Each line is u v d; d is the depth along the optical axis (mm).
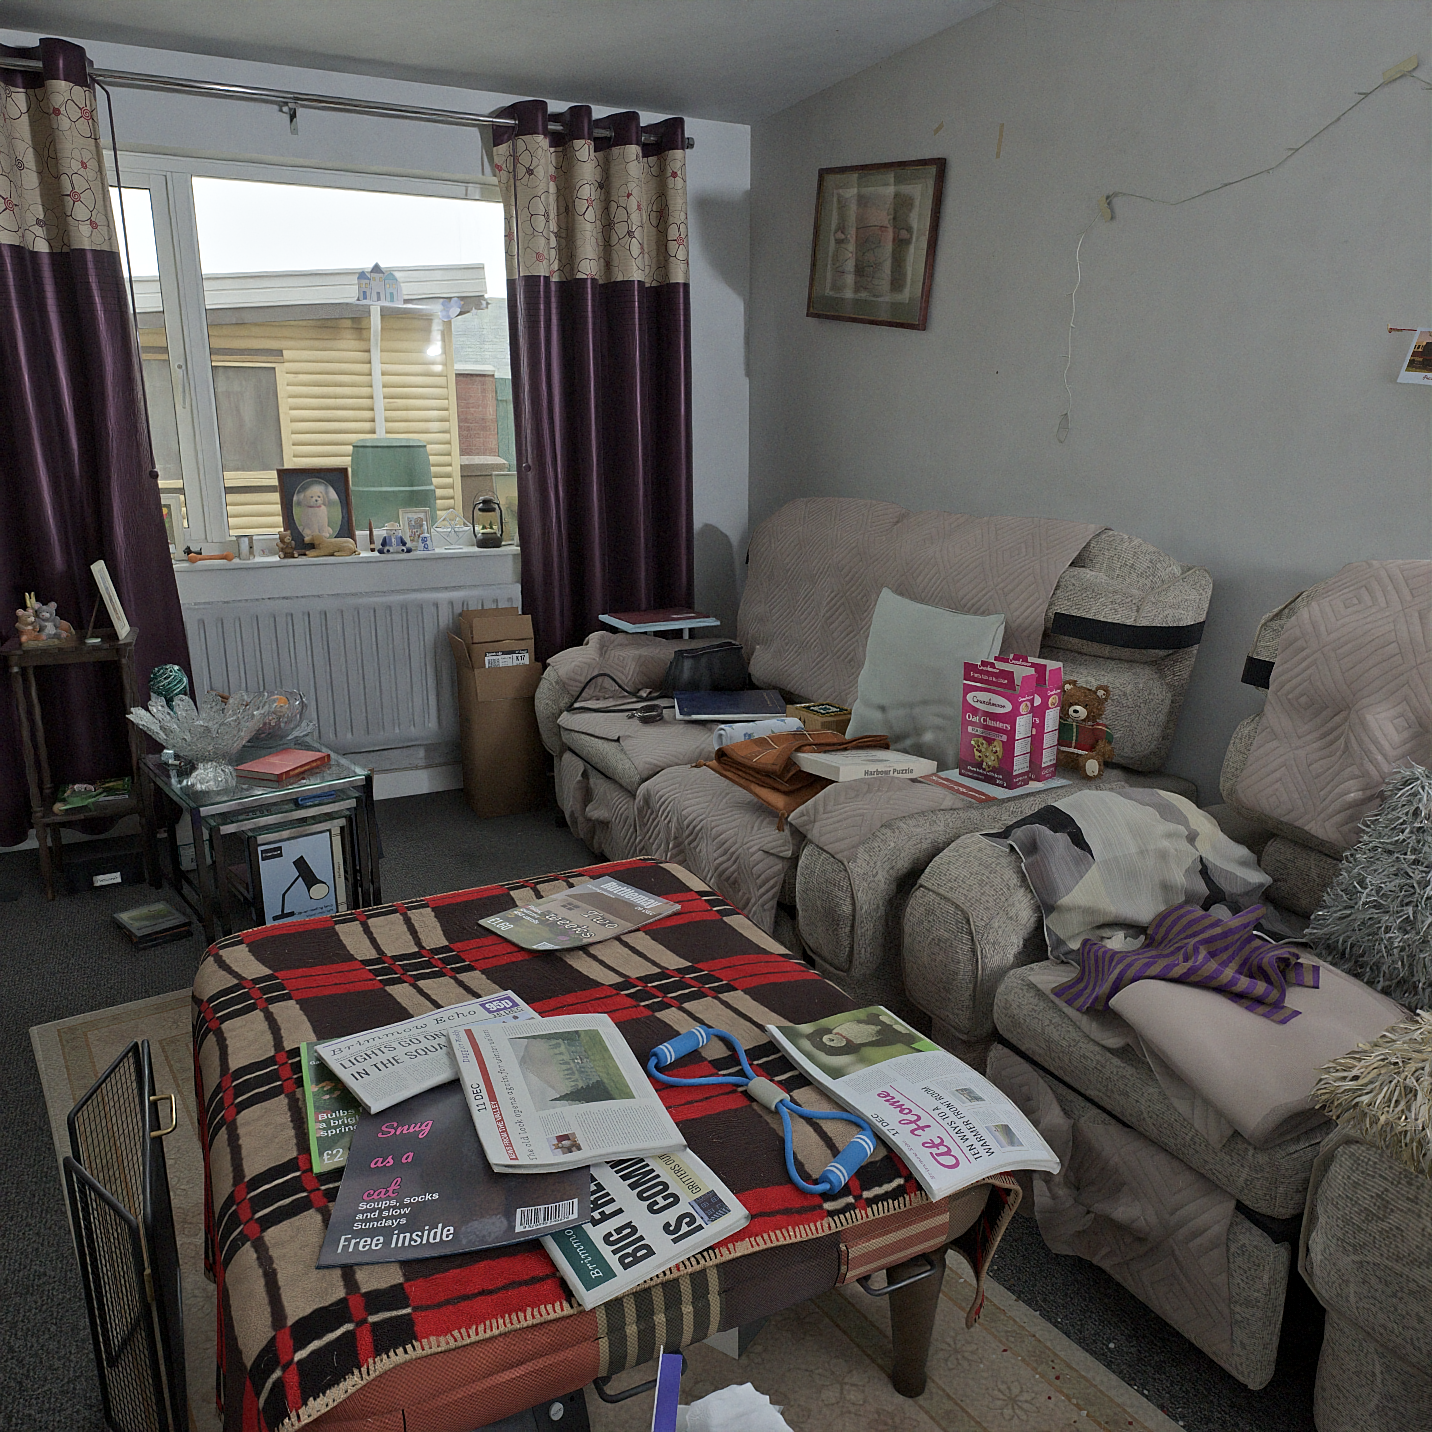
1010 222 3028
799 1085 1469
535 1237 1167
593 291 3883
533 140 3686
